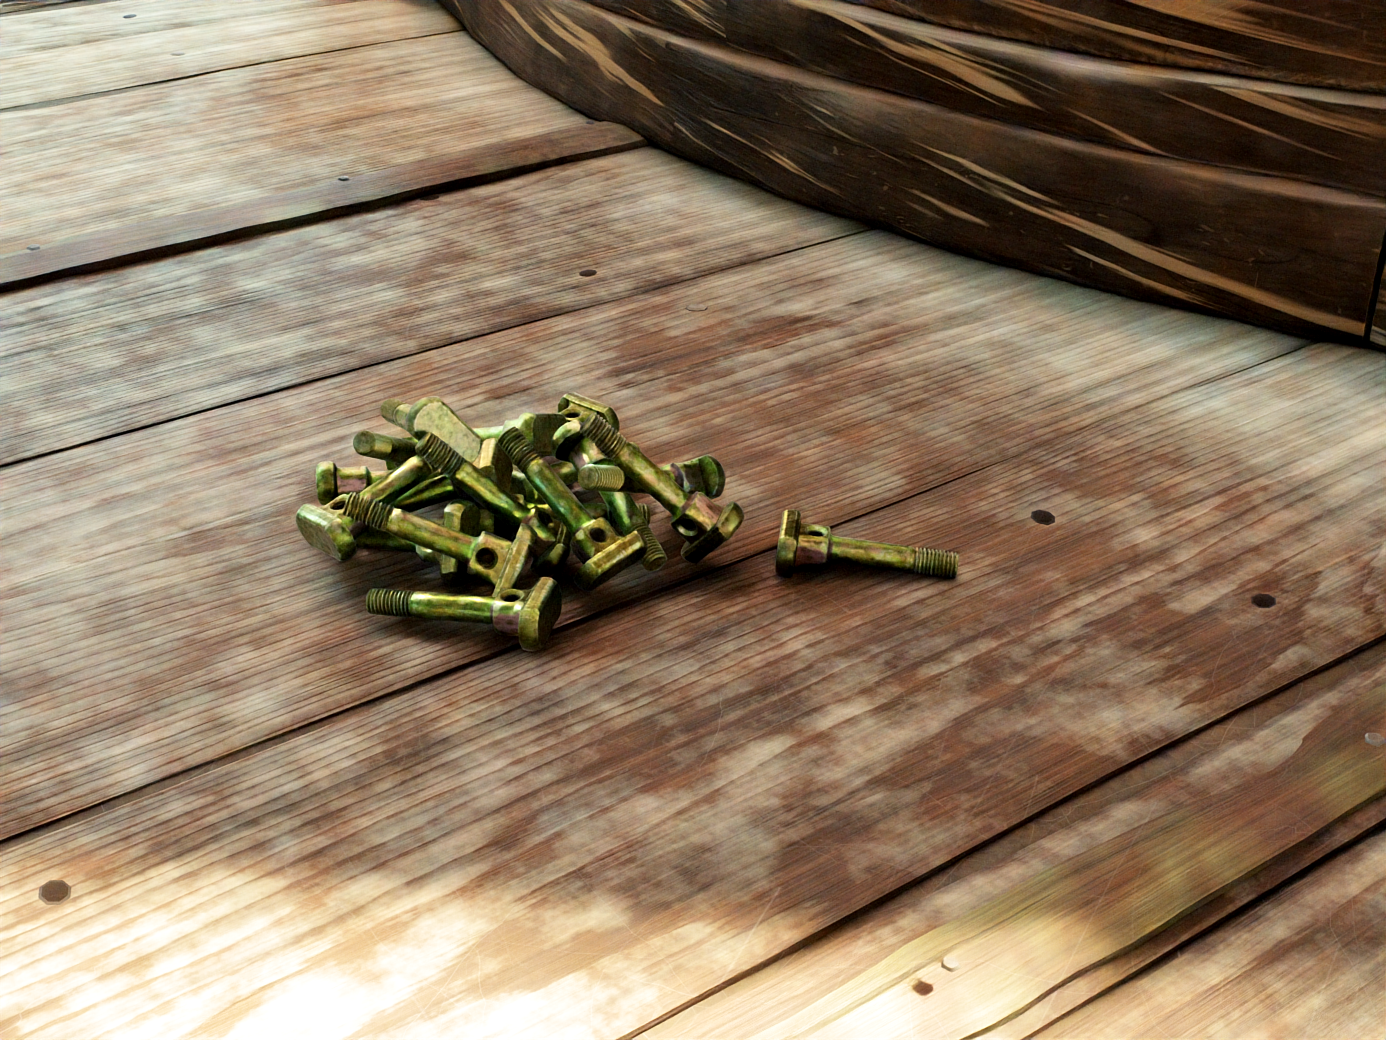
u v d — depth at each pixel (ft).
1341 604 2.369
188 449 2.712
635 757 2.072
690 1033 1.711
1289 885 1.921
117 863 1.906
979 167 3.305
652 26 3.782
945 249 3.414
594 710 2.148
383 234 3.481
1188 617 2.338
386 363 2.987
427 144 3.930
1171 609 2.354
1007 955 1.779
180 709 2.154
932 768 2.060
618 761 2.065
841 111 3.461
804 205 3.646
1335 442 2.762
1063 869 1.900
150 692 2.184
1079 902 1.844
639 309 3.178
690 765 2.061
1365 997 1.761
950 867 1.940
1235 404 2.869
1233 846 1.932
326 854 1.922
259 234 3.473
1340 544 2.502
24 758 2.070
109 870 1.896
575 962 1.789
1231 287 3.110
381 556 2.459
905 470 2.685
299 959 1.788
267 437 2.749
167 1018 1.718
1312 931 1.838
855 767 2.061
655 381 2.932
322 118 4.069
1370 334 3.028
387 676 2.217
